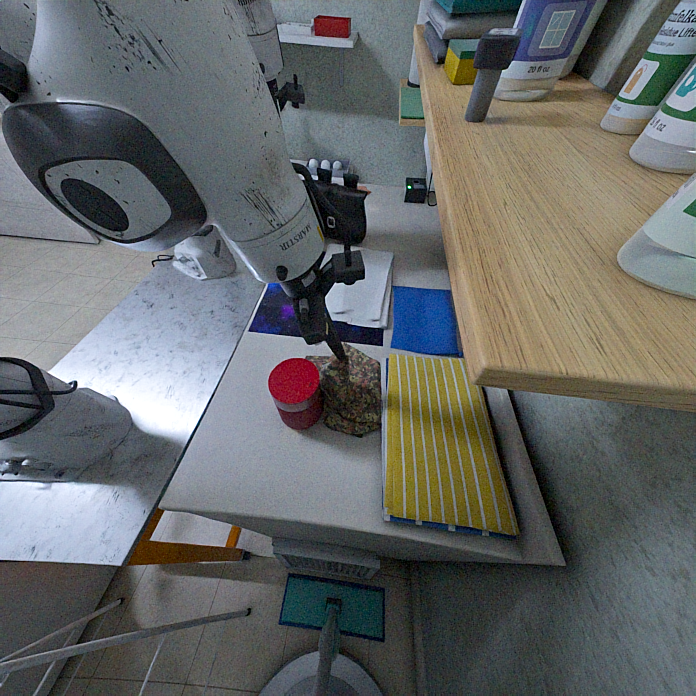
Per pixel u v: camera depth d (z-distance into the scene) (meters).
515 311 0.148
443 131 0.324
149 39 0.146
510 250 0.183
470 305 0.152
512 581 0.489
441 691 0.775
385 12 1.291
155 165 0.177
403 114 1.045
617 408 0.325
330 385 0.490
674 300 0.154
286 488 0.455
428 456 0.460
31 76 0.166
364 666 0.969
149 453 0.612
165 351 0.778
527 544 0.403
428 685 0.875
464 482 0.437
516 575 0.479
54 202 0.194
